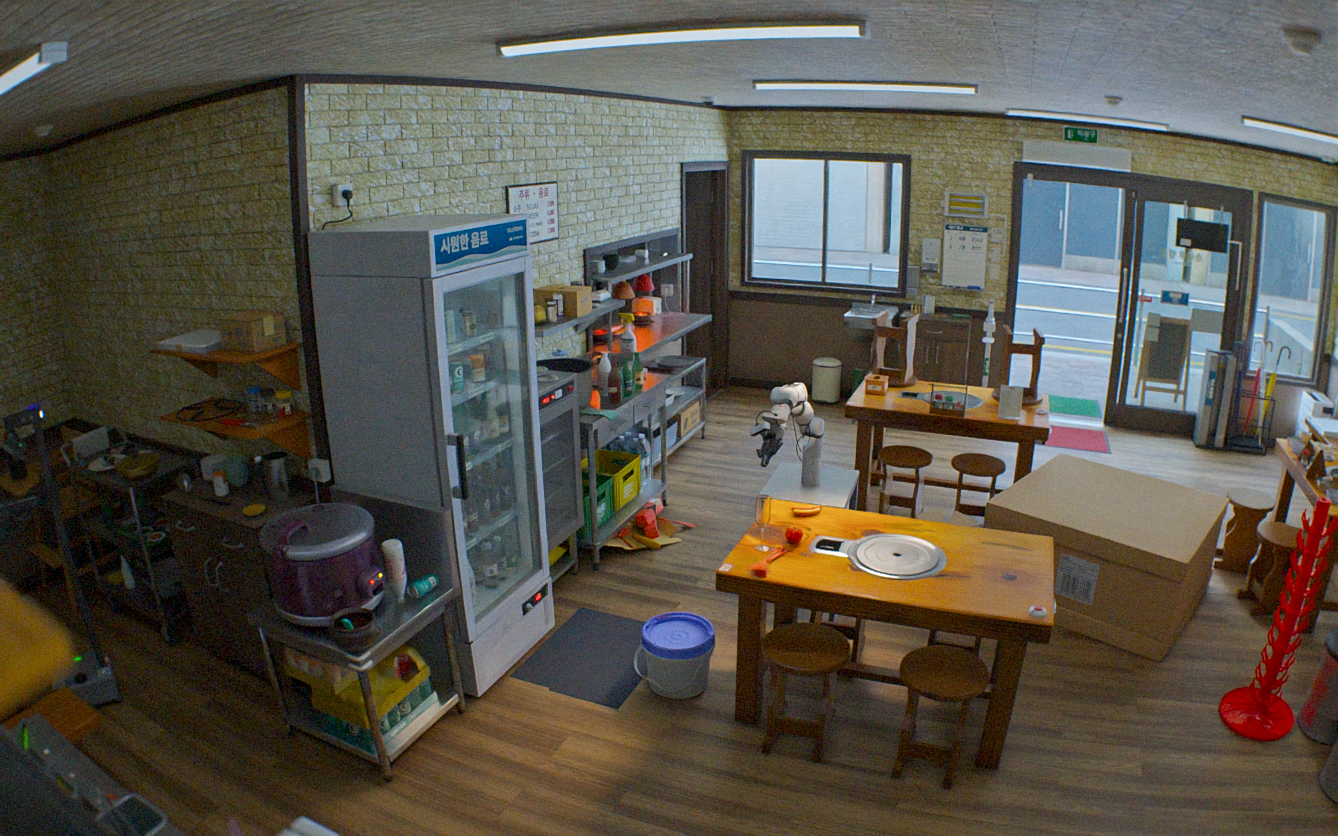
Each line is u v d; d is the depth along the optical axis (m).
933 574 2.997
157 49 1.733
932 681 2.821
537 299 4.656
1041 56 2.569
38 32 1.153
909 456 4.956
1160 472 5.764
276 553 2.673
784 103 6.530
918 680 2.832
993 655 3.686
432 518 3.106
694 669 3.426
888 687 3.500
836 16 2.118
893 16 2.058
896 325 7.271
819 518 3.491
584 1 1.907
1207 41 1.709
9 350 3.715
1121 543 3.563
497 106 4.125
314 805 2.713
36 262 3.819
